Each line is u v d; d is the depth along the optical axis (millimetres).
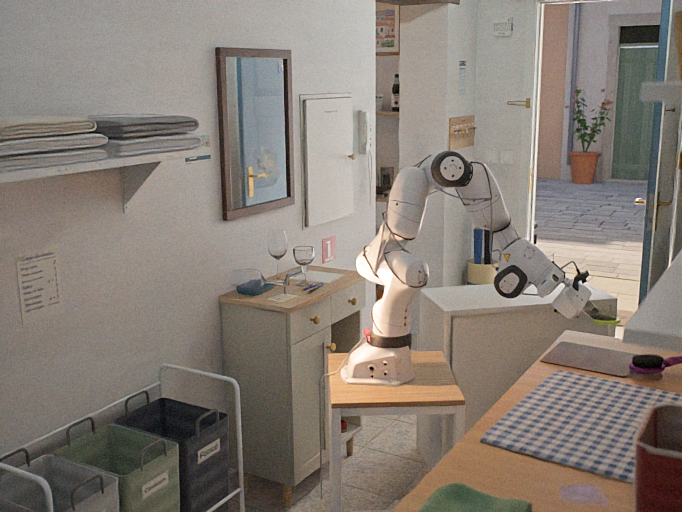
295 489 3247
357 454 3543
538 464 1584
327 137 3573
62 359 2415
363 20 3786
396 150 5525
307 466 3099
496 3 4960
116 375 2620
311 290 3052
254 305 2934
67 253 2388
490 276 5105
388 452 3559
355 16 3717
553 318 3229
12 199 2201
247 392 3056
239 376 3061
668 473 1226
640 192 11355
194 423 2699
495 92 5079
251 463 3122
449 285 5114
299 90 3377
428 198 4946
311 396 3082
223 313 3038
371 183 4034
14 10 2143
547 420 1776
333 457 2201
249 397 3056
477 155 5227
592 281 6471
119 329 2609
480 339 3179
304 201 3497
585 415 1803
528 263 2254
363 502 3142
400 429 3789
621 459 1593
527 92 4962
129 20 2503
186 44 2741
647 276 3950
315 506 3116
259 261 3256
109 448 2556
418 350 3474
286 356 2920
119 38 2476
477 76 5118
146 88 2599
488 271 5092
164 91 2673
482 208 2265
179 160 2773
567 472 1551
